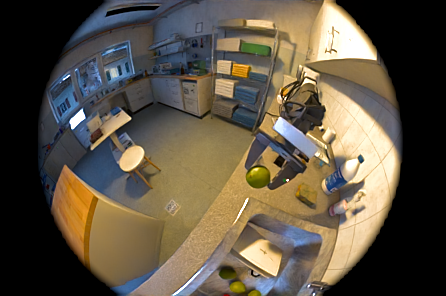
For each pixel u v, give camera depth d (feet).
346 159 1.107
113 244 0.659
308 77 0.744
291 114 0.663
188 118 7.358
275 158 1.514
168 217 3.026
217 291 0.468
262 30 2.821
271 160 1.486
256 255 0.750
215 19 3.559
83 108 3.560
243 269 0.767
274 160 1.487
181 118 7.343
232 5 2.512
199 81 5.362
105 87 5.221
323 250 0.427
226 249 0.695
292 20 1.928
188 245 0.704
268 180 0.740
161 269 0.440
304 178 1.251
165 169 4.442
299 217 0.870
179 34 5.105
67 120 2.358
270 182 0.731
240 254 0.737
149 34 5.460
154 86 7.584
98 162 4.022
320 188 1.101
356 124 0.940
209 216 0.944
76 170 2.979
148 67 7.875
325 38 0.775
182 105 7.134
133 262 0.822
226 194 1.128
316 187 1.123
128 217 1.350
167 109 8.326
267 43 3.546
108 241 0.593
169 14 3.594
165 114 7.738
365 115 0.654
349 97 1.167
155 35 5.748
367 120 0.603
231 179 1.264
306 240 0.786
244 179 1.268
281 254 0.786
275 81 4.711
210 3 2.678
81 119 3.295
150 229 1.985
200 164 4.775
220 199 1.084
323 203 0.925
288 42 2.946
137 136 5.859
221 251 0.679
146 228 1.830
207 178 4.308
